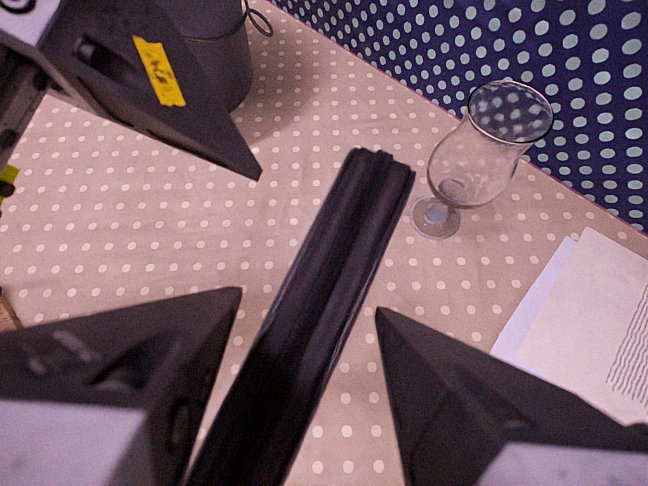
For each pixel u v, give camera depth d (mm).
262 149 458
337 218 91
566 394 61
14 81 82
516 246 390
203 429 317
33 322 364
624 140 337
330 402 325
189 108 95
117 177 443
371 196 92
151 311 67
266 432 78
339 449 308
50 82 91
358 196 91
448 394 57
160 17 87
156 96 89
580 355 337
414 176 97
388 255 389
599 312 355
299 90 504
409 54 455
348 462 304
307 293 86
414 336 80
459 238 396
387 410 321
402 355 78
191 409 57
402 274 378
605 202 398
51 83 92
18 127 87
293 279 88
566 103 352
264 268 385
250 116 484
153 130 103
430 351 72
